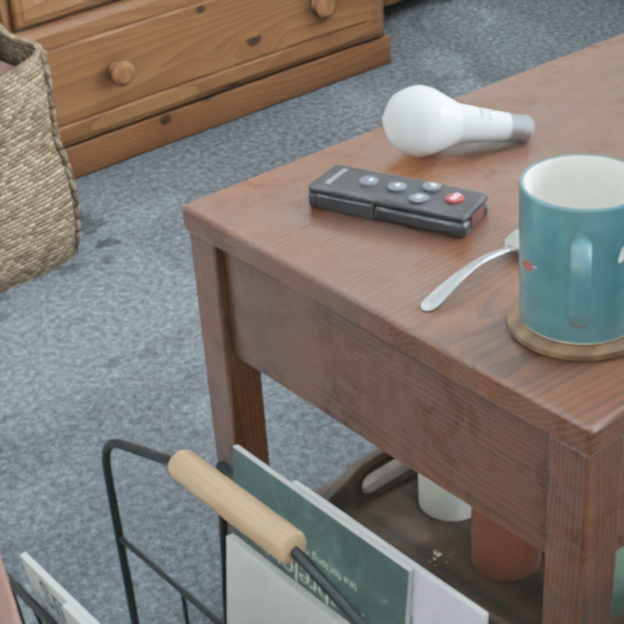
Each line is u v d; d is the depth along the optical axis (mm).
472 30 2855
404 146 1146
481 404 926
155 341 1902
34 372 1853
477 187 1115
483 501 965
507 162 1151
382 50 2692
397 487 1320
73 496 1622
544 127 1206
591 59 1337
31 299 2019
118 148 2387
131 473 1654
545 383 877
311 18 2542
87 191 2313
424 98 1135
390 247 1039
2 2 2157
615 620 1149
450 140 1150
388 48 2700
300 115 2527
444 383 950
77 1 2221
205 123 2486
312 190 1093
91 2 2242
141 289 2025
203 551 1527
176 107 2448
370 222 1074
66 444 1711
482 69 2669
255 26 2468
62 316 1973
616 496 886
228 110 2508
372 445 1675
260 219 1089
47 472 1664
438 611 1012
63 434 1729
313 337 1058
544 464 898
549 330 901
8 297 2028
